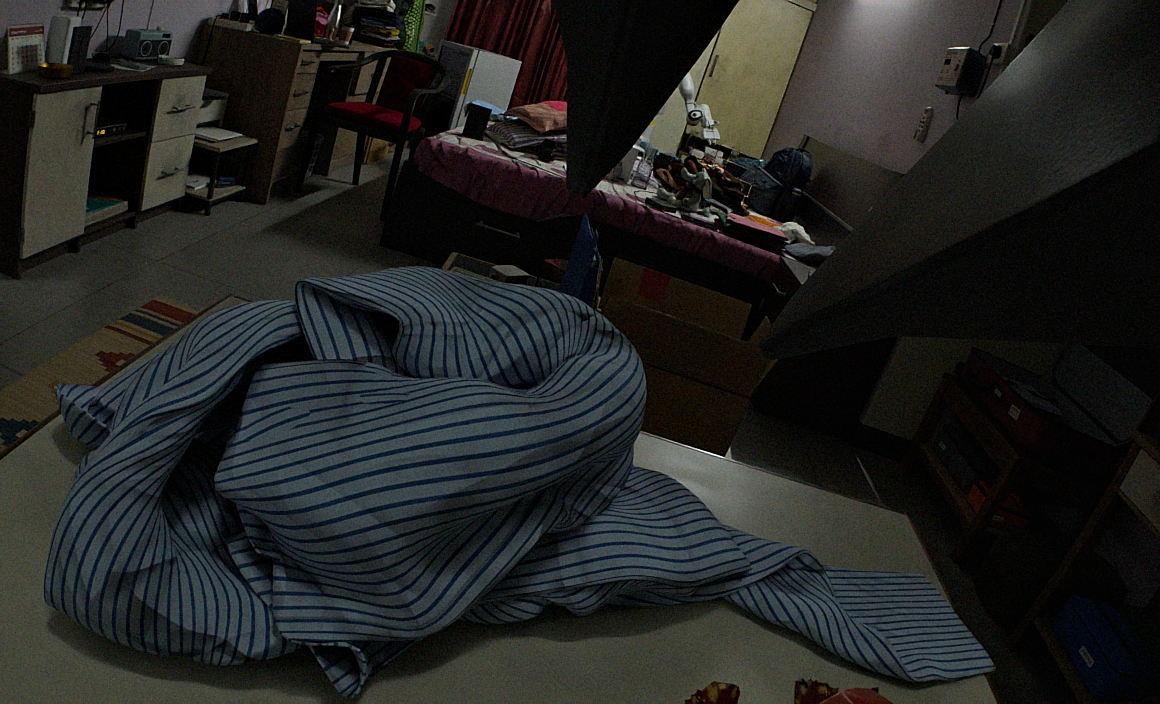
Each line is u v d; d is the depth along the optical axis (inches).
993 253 2.21
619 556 14.49
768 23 225.44
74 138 74.43
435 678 12.50
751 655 15.69
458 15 232.76
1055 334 2.25
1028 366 103.53
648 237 121.38
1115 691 54.80
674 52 3.34
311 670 11.63
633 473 18.25
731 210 139.65
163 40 95.08
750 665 15.37
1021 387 97.53
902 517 24.48
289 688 11.09
